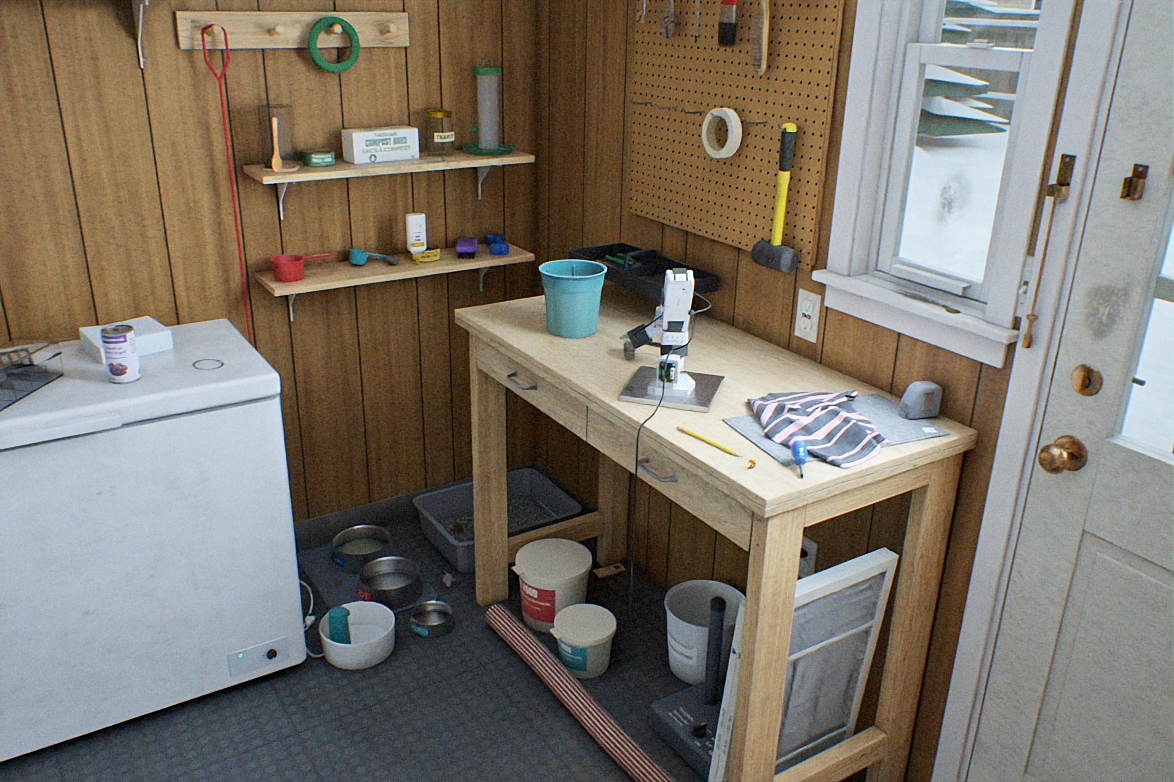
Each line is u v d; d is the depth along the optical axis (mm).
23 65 2337
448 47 2878
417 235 2848
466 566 3033
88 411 2072
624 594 2960
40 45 2342
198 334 2506
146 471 2183
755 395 2062
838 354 2190
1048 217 1695
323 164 2677
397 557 3000
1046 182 1697
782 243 2244
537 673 2576
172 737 2366
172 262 2665
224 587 2378
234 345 2435
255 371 2275
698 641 2507
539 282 3288
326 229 2863
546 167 3109
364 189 2885
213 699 2494
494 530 2815
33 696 2215
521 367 2376
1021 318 1787
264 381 2256
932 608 2081
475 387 2627
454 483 3401
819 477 1718
